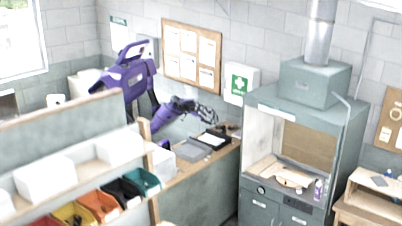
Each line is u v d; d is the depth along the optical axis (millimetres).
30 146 1692
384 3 2939
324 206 3104
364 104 3204
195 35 3667
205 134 3637
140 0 3756
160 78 4118
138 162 2141
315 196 3136
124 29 4012
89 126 1985
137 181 2151
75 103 1853
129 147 1872
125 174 2065
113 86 3016
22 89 3573
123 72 3154
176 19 3686
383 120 3286
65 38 3832
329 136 3316
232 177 3683
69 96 4132
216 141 3557
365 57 3107
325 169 3488
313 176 3481
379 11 2915
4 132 1545
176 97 3096
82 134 1959
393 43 2984
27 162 1702
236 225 3915
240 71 3504
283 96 2951
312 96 2852
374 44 3047
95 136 2046
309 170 3555
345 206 3076
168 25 3742
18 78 3492
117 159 1826
